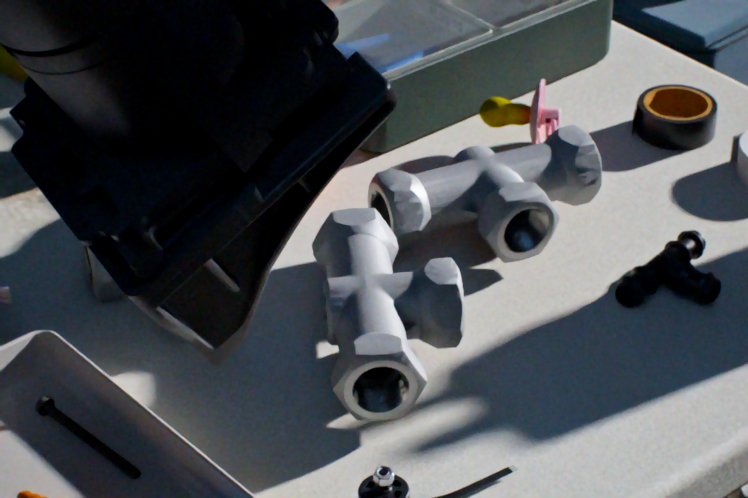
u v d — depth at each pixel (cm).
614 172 98.9
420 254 92.1
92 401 81.1
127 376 83.5
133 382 83.1
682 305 87.9
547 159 92.0
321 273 90.7
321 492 76.4
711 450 78.6
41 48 44.7
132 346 85.6
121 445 78.6
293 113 51.2
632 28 133.8
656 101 103.4
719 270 90.5
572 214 95.2
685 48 130.5
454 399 81.8
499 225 87.9
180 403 81.8
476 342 85.5
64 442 78.9
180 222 50.0
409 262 91.5
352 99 50.6
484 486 76.6
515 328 86.5
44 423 80.0
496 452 78.6
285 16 50.6
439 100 101.5
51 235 94.0
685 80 108.0
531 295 88.8
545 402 81.5
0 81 108.9
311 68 48.9
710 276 87.3
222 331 56.1
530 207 88.1
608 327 86.4
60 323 87.2
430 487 76.6
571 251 92.2
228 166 49.2
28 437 79.2
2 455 78.1
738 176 98.2
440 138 102.3
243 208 49.7
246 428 80.2
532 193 88.2
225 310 55.4
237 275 54.6
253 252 54.3
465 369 83.7
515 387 82.5
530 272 90.6
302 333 86.3
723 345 85.1
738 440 79.3
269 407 81.4
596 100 106.0
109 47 45.0
